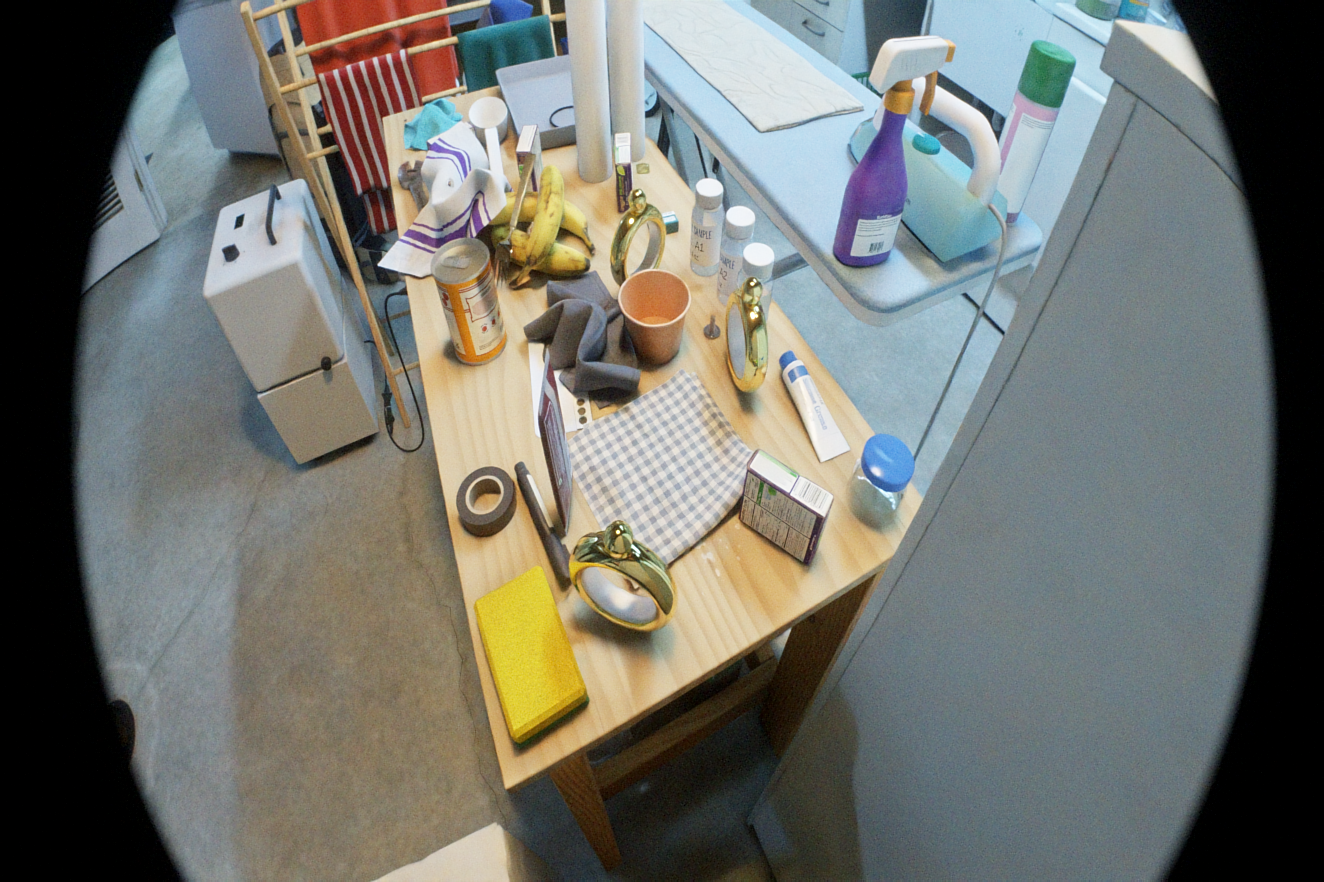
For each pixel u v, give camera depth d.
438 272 0.629
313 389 1.424
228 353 1.860
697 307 0.767
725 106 0.944
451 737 1.195
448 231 0.794
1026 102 0.662
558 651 0.466
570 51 0.815
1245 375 0.168
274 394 1.372
